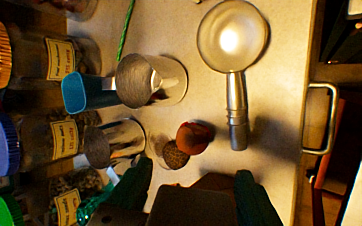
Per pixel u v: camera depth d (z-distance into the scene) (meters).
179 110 0.324
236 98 0.237
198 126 0.271
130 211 0.100
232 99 0.239
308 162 0.941
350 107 0.838
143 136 0.363
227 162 0.286
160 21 0.328
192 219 0.069
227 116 0.253
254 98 0.257
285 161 0.244
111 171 0.310
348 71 0.830
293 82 0.231
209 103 0.293
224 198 0.081
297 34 0.225
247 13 0.234
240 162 0.276
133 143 0.343
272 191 0.256
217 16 0.244
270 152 0.253
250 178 0.156
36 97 2.518
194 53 0.299
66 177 0.429
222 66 0.253
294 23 0.225
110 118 0.425
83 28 0.448
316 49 0.883
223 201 0.079
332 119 0.277
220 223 0.068
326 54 0.668
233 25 0.251
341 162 0.872
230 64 0.258
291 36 0.228
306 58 0.222
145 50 0.352
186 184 0.330
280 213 0.253
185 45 0.306
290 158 0.241
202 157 0.308
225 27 0.257
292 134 0.237
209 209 0.074
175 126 0.332
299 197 0.976
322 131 0.899
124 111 0.398
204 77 0.294
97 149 0.368
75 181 0.434
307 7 0.217
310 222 0.960
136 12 0.355
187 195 0.081
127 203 0.120
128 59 0.280
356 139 0.837
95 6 0.417
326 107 0.883
